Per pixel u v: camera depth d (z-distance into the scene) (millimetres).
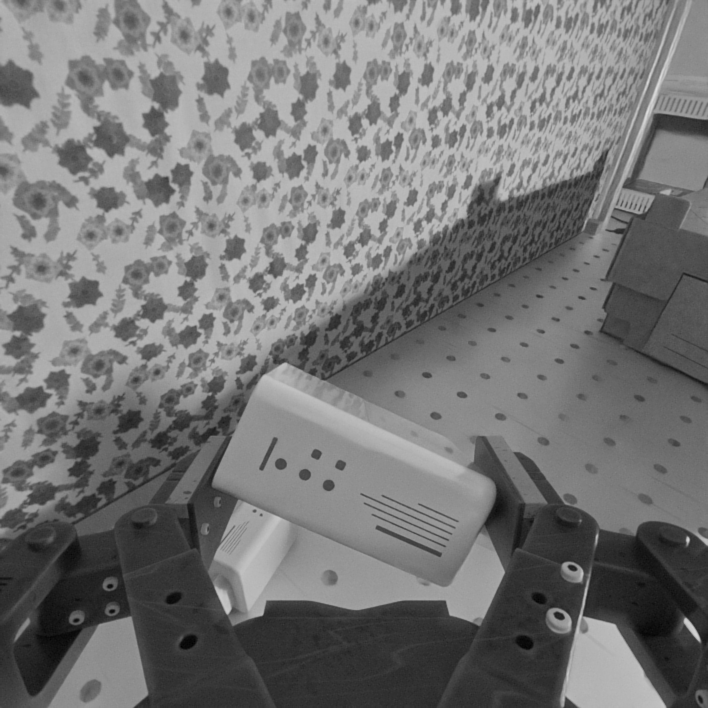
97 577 87
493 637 61
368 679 61
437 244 558
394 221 474
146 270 301
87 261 271
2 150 218
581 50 599
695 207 579
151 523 92
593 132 762
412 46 380
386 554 111
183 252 315
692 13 1437
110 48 231
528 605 66
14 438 288
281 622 71
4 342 258
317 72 325
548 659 58
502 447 125
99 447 338
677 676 80
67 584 86
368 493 110
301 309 432
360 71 353
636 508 394
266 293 390
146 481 388
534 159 646
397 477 110
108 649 284
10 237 237
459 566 112
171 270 314
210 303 352
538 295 722
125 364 322
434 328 621
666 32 770
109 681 270
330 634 68
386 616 73
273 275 386
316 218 391
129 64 240
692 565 80
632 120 856
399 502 110
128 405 339
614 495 404
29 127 222
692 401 520
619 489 410
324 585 325
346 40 330
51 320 271
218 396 405
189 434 400
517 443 451
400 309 565
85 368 301
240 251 350
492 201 611
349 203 413
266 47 290
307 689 60
